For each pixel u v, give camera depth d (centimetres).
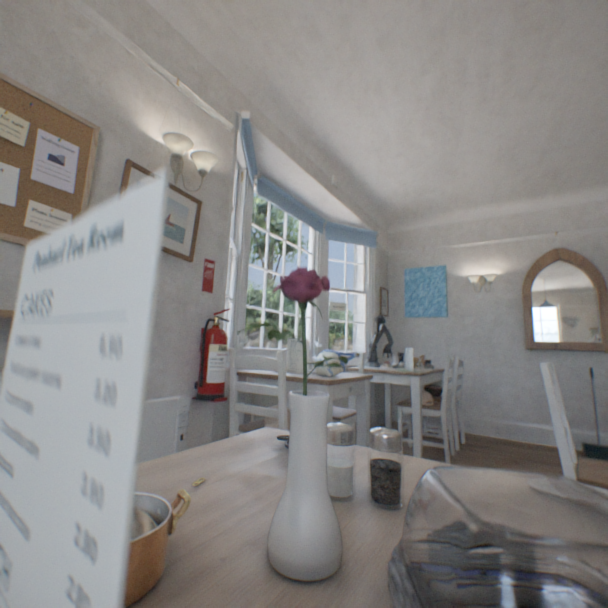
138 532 28.0
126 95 162.6
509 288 406.5
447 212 450.5
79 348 12.4
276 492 39.7
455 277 441.8
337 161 339.7
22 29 128.3
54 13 138.0
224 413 237.0
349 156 330.9
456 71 226.2
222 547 28.5
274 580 24.7
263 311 323.6
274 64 226.9
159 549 23.5
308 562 24.6
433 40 204.5
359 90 246.3
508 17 188.7
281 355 173.9
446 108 260.6
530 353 385.0
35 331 16.0
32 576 11.8
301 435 27.6
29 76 129.4
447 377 292.3
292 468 27.5
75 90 143.2
